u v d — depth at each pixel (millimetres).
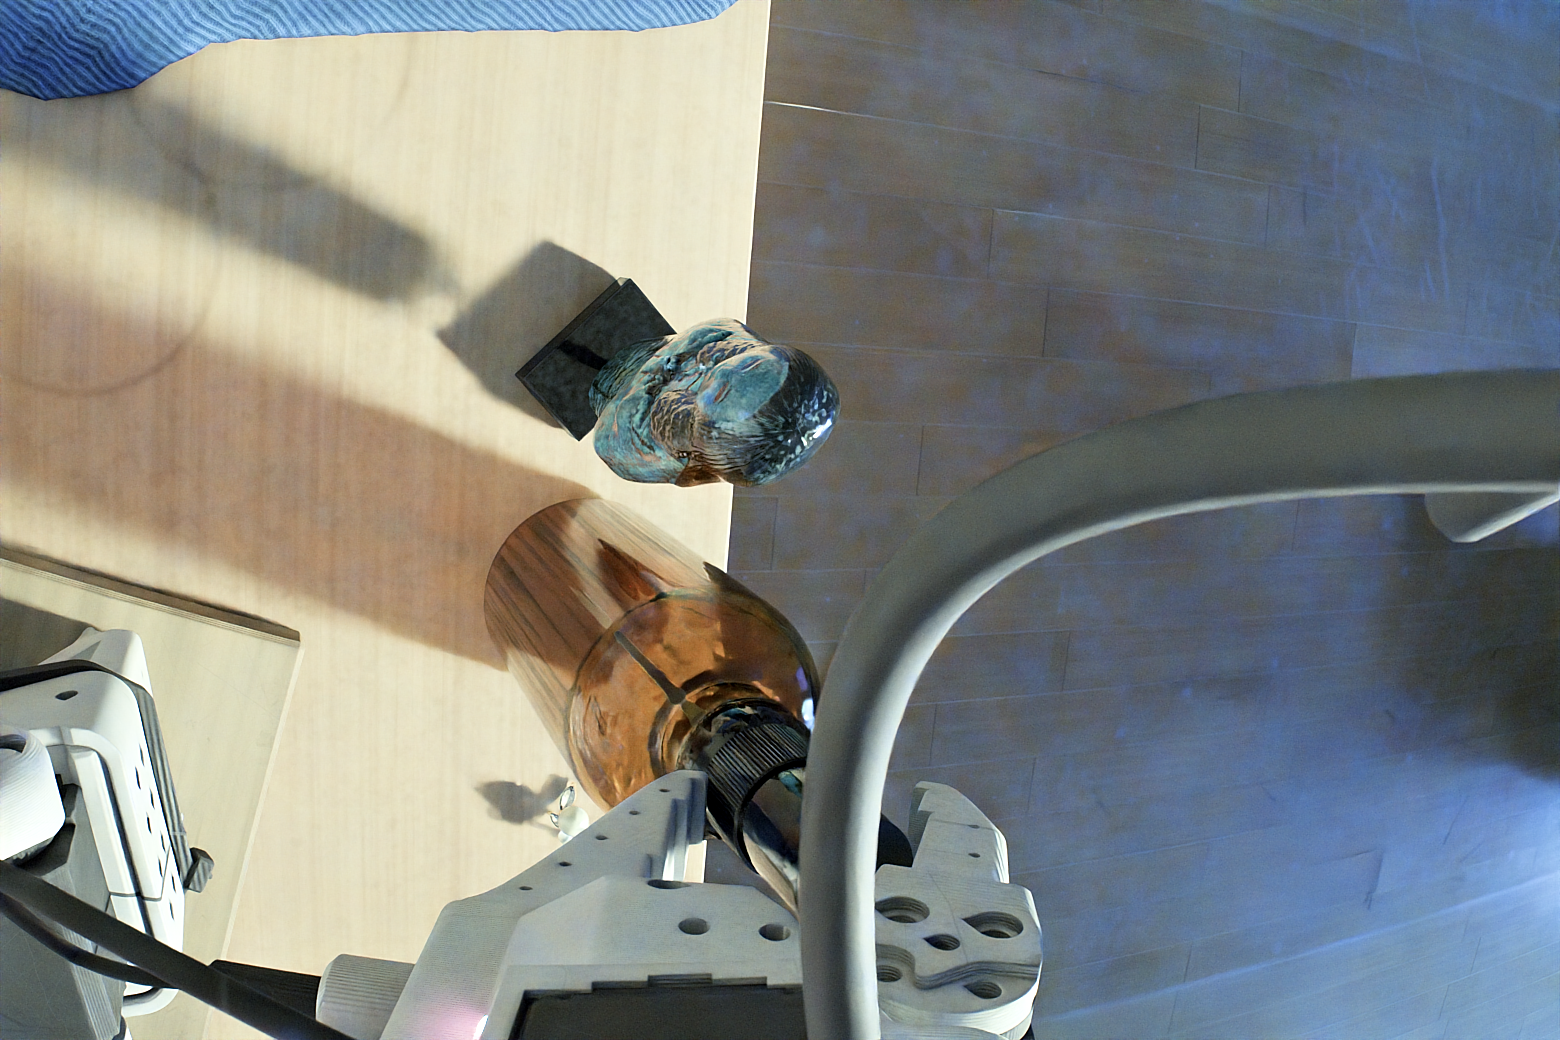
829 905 59
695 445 222
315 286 290
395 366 301
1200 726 1556
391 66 288
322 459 298
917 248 1295
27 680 198
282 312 289
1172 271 1420
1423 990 1879
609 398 266
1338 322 1533
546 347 309
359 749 313
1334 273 1517
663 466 237
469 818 326
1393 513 1630
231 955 308
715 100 318
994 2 1281
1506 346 1674
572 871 162
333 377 296
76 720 183
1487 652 1771
